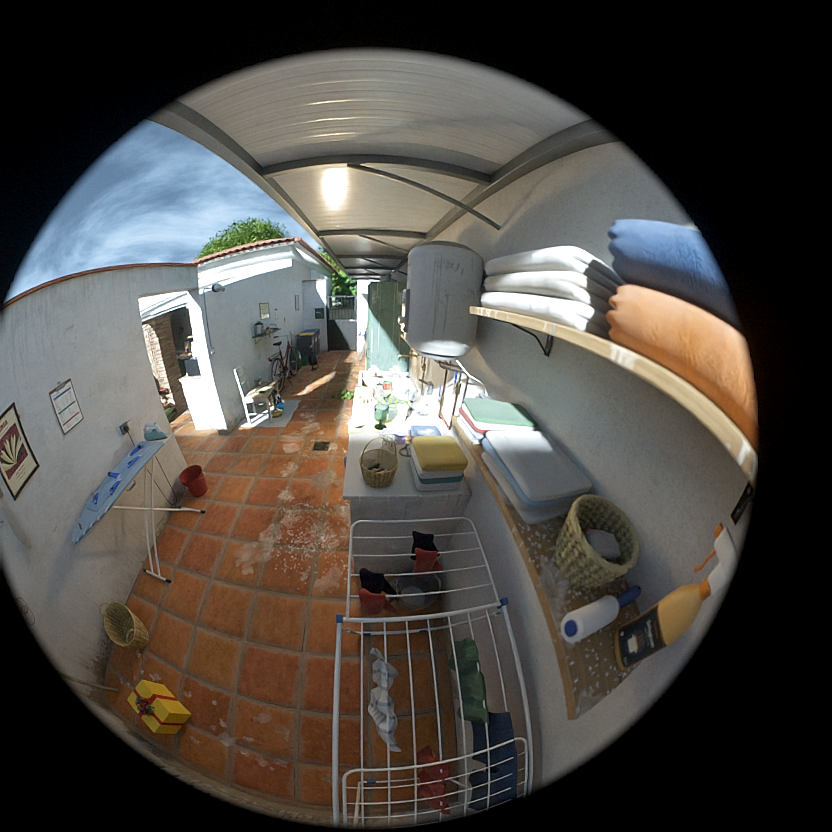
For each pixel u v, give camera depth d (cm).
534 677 34.1
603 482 34.6
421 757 20.4
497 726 23.5
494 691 48.0
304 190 71.4
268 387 347.1
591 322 23.1
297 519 197.9
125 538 114.6
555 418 52.7
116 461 116.9
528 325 33.3
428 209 95.7
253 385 388.3
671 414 16.6
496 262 40.5
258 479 238.3
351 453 133.8
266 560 160.2
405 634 117.5
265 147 30.3
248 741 39.5
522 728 22.0
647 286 9.5
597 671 10.3
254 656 95.5
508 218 52.6
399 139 32.9
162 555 141.9
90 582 61.5
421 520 90.3
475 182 49.6
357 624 124.0
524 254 29.8
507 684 43.7
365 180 65.5
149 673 51.9
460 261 68.8
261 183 50.5
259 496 217.7
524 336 63.7
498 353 82.2
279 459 269.0
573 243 30.6
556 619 21.4
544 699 24.4
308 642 110.6
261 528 185.9
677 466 15.0
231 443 294.0
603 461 35.2
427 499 108.9
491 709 42.8
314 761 36.7
